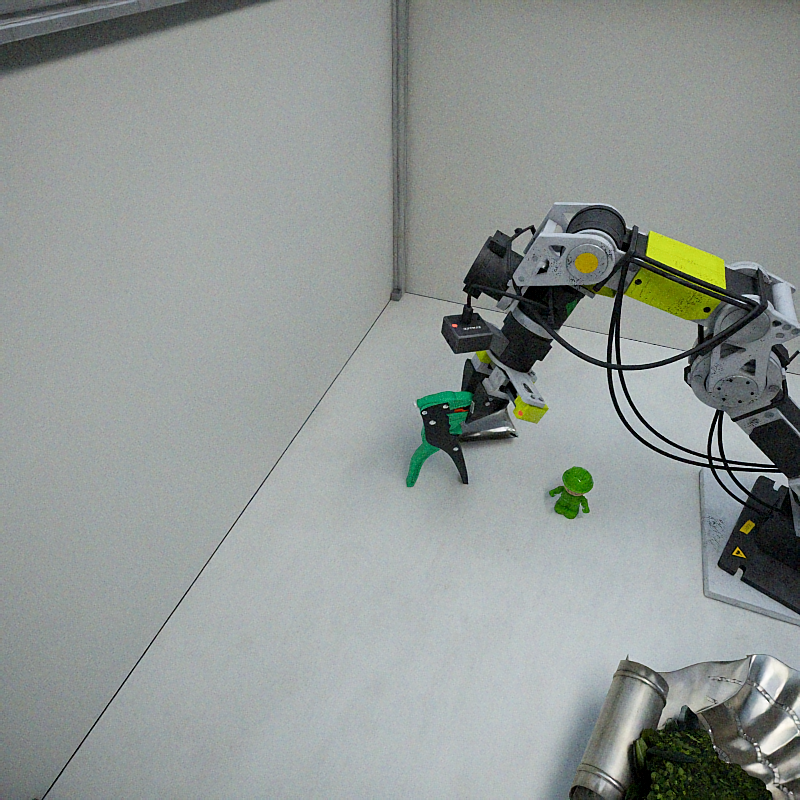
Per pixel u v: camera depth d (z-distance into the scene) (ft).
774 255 2.671
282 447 2.581
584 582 2.124
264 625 1.998
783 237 2.604
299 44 1.887
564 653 1.927
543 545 2.243
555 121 2.626
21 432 1.241
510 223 3.056
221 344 1.898
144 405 1.606
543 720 1.771
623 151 2.606
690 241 2.770
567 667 1.892
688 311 1.599
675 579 2.134
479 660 1.909
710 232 2.707
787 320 1.489
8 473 1.236
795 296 2.764
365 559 2.195
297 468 2.539
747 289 1.584
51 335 1.252
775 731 1.644
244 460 2.263
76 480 1.432
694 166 2.540
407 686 1.846
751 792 1.233
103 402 1.452
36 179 1.126
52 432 1.322
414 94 2.779
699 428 2.731
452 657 1.916
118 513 1.617
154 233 1.472
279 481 2.483
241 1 1.564
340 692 1.832
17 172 1.086
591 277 1.619
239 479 2.263
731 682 1.679
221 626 1.995
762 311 1.474
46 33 1.012
